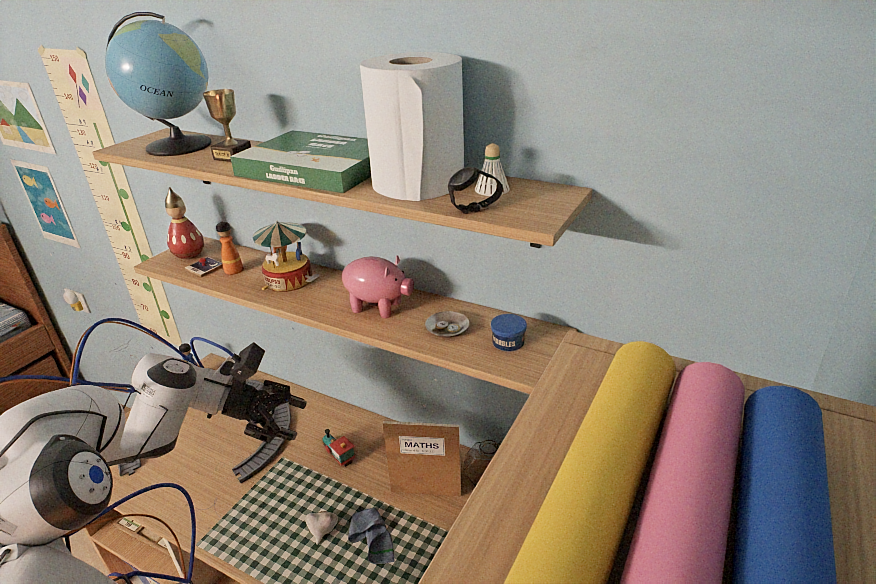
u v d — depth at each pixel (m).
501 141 1.056
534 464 0.359
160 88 1.176
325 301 1.298
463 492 1.387
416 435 1.287
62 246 2.055
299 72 1.198
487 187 0.999
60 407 0.807
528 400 0.409
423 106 0.917
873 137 0.790
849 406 0.391
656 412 0.351
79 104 1.606
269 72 1.236
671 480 0.297
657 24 0.849
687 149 0.911
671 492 0.290
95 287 2.085
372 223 1.301
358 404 1.658
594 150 0.982
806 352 0.974
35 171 1.891
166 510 1.376
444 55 0.986
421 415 1.545
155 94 1.180
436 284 1.297
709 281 0.996
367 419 1.613
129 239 1.817
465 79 1.032
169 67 1.167
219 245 1.566
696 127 0.890
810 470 0.298
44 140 1.777
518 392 1.336
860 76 0.766
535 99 0.989
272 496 1.398
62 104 1.644
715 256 0.970
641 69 0.888
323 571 1.225
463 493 1.384
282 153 1.122
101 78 1.510
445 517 1.328
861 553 0.300
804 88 0.801
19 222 2.125
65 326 2.374
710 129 0.882
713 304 1.012
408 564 1.231
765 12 0.781
